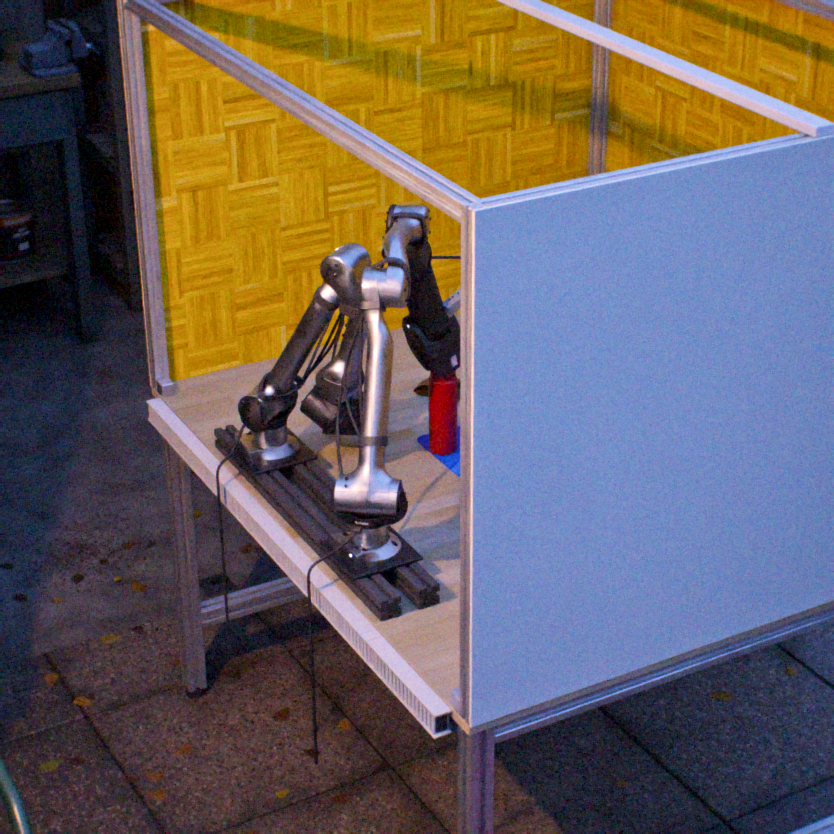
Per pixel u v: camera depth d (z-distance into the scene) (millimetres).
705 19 3567
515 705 2705
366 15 3590
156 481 4890
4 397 5345
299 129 3621
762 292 2606
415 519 3217
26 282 5571
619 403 2557
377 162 2516
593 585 2682
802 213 2581
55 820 3660
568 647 2711
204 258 3635
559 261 2397
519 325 2408
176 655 4173
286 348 3210
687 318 2554
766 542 2835
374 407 2973
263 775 3784
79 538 4628
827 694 4025
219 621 3967
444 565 3080
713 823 3641
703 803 3704
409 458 3418
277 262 3724
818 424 2782
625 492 2636
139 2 3226
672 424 2626
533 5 3130
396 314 3927
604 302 2466
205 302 3678
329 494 3218
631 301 2489
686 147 3723
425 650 2857
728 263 2550
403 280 2967
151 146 3477
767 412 2714
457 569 3069
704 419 2654
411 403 3622
